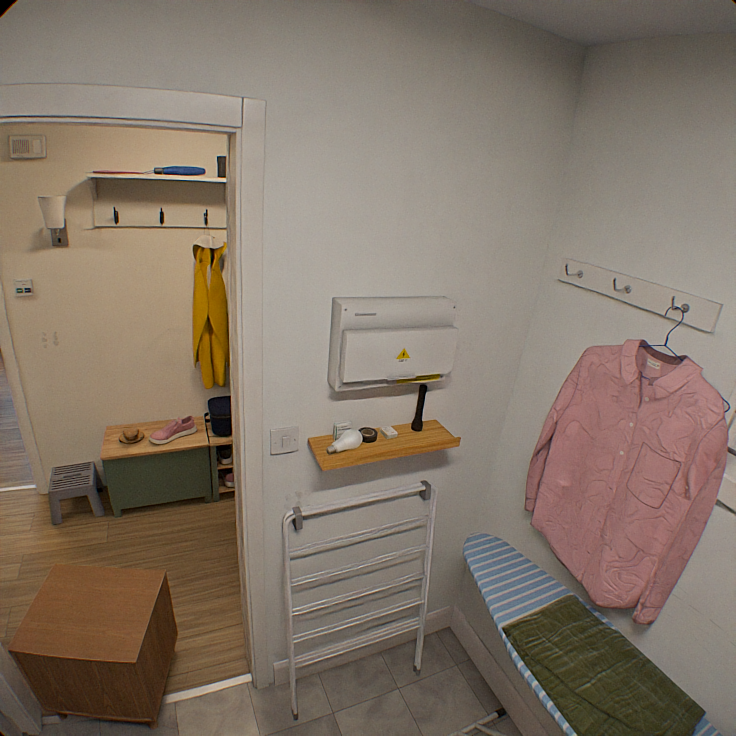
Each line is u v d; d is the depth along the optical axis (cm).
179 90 83.8
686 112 95.2
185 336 261.4
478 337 144.9
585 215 126.7
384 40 96.4
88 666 130.1
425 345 123.3
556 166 130.1
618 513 114.9
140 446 245.7
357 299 117.8
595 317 127.2
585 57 118.5
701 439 93.5
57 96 75.0
